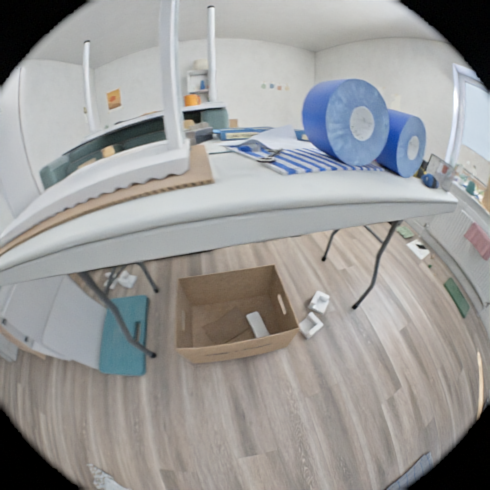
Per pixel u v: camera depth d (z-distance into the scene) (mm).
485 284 386
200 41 1368
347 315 770
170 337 714
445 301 674
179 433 384
